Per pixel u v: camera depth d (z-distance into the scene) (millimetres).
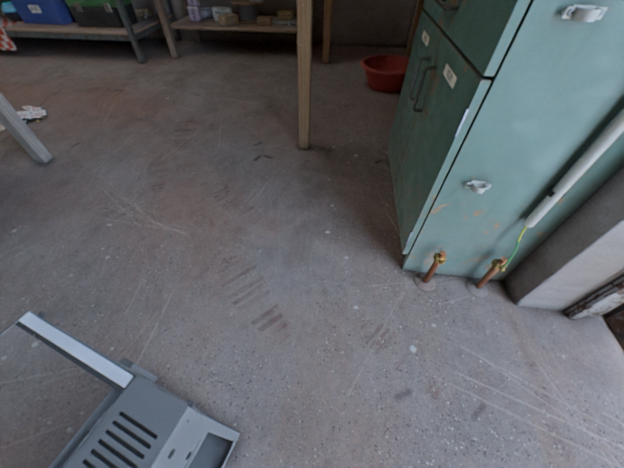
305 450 536
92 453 276
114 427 289
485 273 780
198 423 340
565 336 687
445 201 606
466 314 726
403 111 921
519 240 626
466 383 615
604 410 580
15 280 797
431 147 616
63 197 1047
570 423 564
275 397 597
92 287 781
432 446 540
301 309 736
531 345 671
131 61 2155
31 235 915
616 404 587
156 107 1584
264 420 569
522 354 657
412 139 777
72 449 521
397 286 783
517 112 450
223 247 881
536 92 424
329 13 1881
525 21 364
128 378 324
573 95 421
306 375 626
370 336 686
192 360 648
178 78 1903
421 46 779
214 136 1360
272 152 1261
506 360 648
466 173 547
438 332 694
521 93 428
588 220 553
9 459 526
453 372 630
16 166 1186
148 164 1195
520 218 614
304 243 892
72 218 969
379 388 608
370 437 549
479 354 657
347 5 2243
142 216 977
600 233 526
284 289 778
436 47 649
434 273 813
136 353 659
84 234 919
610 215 511
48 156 1208
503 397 596
